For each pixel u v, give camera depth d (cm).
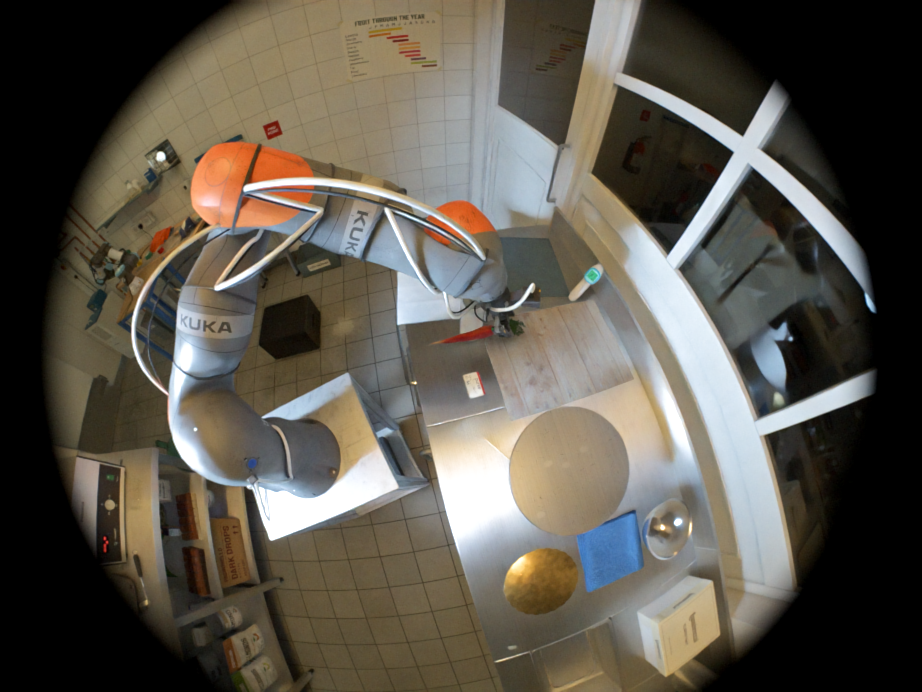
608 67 51.3
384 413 121.7
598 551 53.9
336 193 21.0
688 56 88.2
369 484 66.5
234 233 29.6
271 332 159.6
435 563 122.8
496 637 44.4
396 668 87.1
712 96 119.1
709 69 92.4
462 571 120.6
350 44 87.1
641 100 139.8
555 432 58.3
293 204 26.2
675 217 196.8
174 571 61.4
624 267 90.2
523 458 55.9
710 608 32.7
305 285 209.8
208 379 31.5
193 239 22.6
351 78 108.1
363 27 79.4
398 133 154.9
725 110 128.8
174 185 109.8
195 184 19.0
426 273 40.5
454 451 68.1
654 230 110.7
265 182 19.8
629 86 49.3
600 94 61.5
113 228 97.7
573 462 55.1
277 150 23.7
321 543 124.2
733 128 146.0
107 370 142.7
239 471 32.6
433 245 37.7
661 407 67.8
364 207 32.9
